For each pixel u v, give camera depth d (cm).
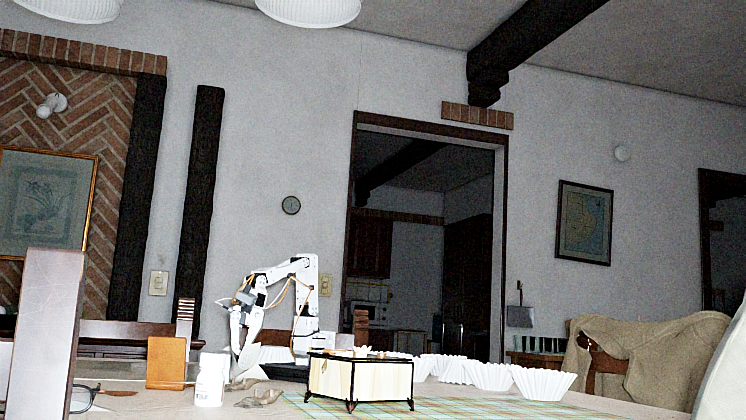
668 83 431.4
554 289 394.2
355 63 377.1
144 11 344.3
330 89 369.8
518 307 382.8
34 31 325.8
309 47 369.9
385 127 377.5
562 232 401.0
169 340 114.7
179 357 115.0
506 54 356.1
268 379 141.1
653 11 338.9
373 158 671.3
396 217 790.7
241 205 344.0
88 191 319.4
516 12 346.2
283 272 143.2
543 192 402.5
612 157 422.8
